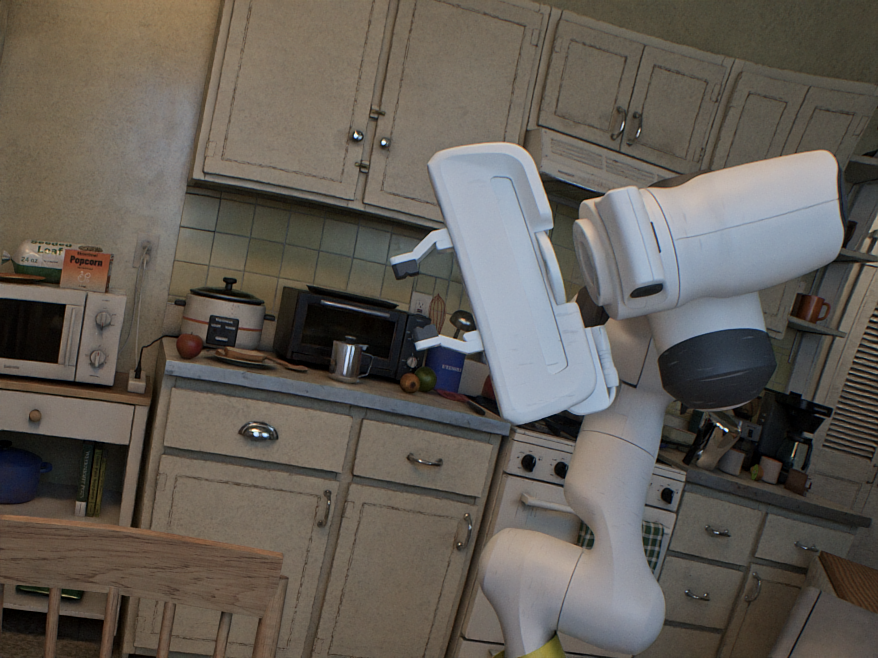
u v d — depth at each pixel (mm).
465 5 2062
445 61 2125
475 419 2266
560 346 556
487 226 548
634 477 1004
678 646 2632
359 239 2628
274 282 2670
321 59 2110
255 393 2242
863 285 4086
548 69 2146
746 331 567
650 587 994
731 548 2506
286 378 2193
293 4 2040
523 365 564
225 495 2324
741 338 568
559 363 559
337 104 2167
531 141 2210
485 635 2496
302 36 2079
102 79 2361
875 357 4296
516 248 549
